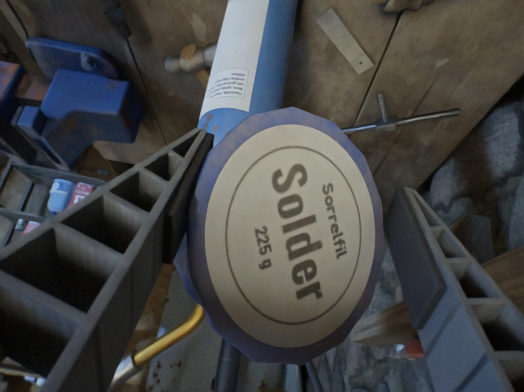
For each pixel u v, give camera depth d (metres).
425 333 0.067
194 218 0.068
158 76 0.548
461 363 0.055
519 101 0.474
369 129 0.552
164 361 2.812
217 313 0.069
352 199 0.083
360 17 0.406
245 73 0.284
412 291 0.071
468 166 0.548
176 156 0.072
